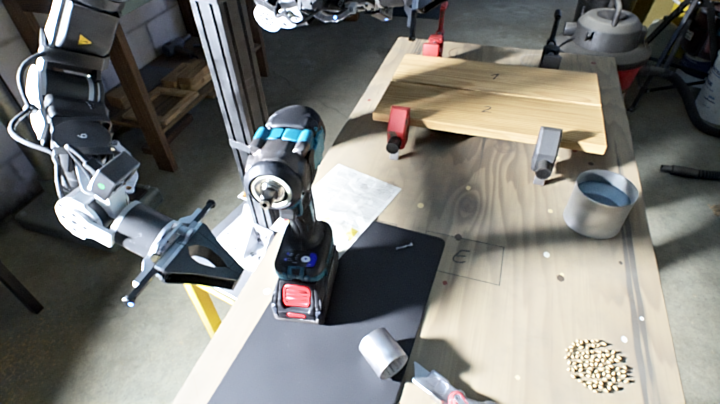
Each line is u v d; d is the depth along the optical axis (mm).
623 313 616
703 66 2367
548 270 676
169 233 529
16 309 1551
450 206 788
